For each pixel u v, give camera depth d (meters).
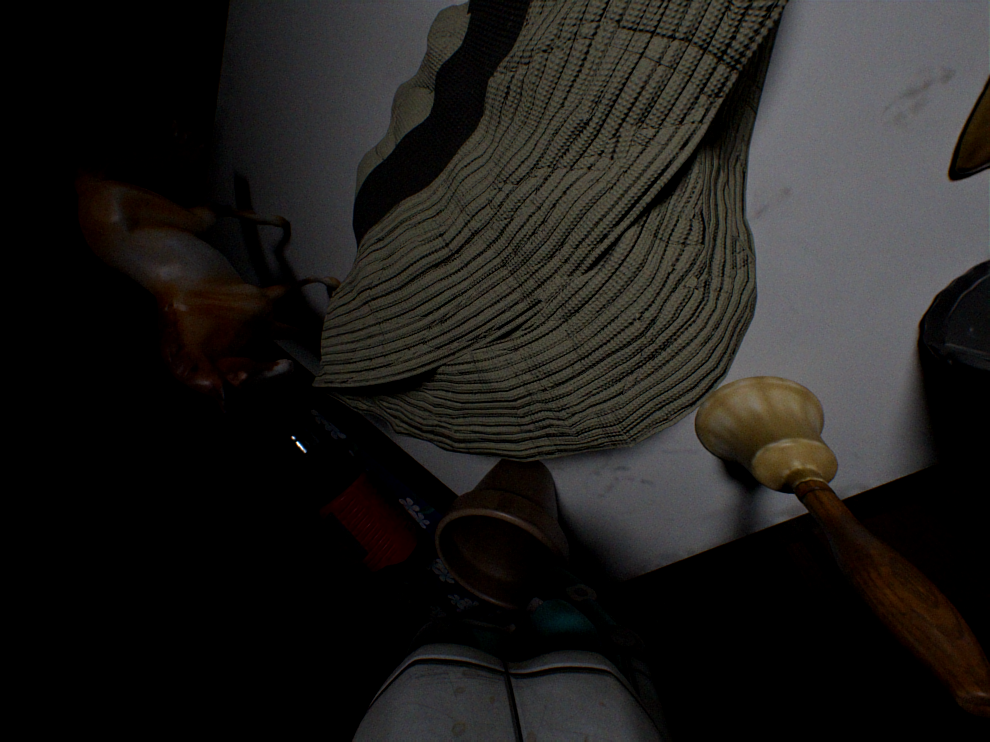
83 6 1.292
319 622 0.635
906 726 0.810
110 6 1.256
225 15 1.137
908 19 0.143
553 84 0.129
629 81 0.117
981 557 0.899
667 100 0.119
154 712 2.033
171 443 0.606
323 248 0.288
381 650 0.660
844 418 0.215
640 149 0.124
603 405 0.165
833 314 0.194
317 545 0.590
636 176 0.125
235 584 0.663
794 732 1.744
